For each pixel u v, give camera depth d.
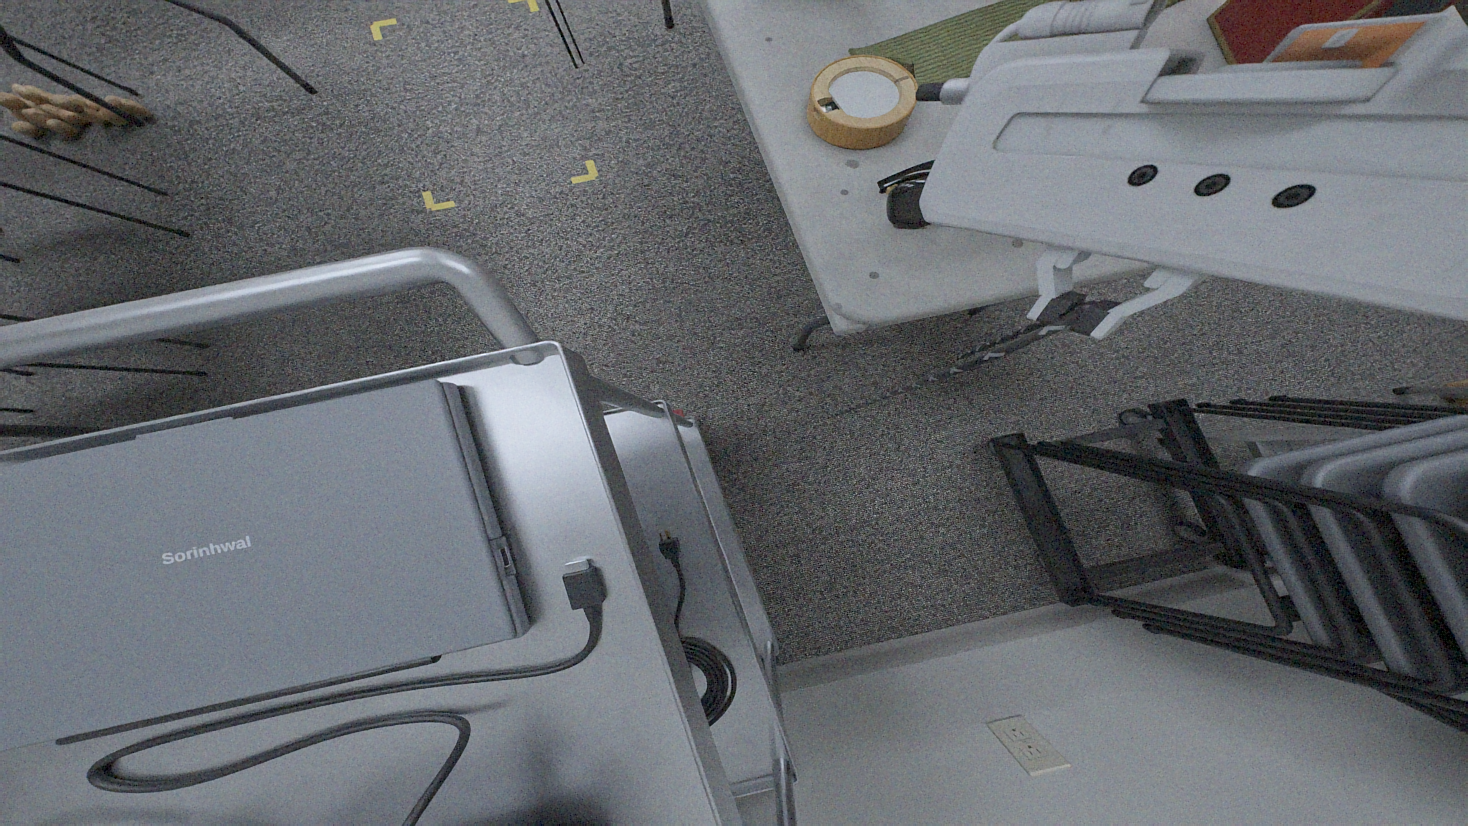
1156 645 0.841
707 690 0.553
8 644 0.229
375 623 0.231
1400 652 0.469
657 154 1.190
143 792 0.237
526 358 0.263
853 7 0.410
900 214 0.366
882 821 0.596
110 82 1.157
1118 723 0.676
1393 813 0.478
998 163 0.172
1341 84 0.102
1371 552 0.448
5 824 0.240
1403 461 0.490
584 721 0.247
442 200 1.173
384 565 0.235
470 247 1.158
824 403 1.115
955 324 1.139
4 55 1.217
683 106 1.206
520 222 1.167
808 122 0.397
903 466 1.097
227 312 0.219
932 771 0.660
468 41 1.226
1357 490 0.486
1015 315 1.142
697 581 0.573
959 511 1.085
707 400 1.115
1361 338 1.139
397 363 1.123
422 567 0.235
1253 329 1.140
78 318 0.211
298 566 0.234
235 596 0.233
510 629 0.232
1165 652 0.816
